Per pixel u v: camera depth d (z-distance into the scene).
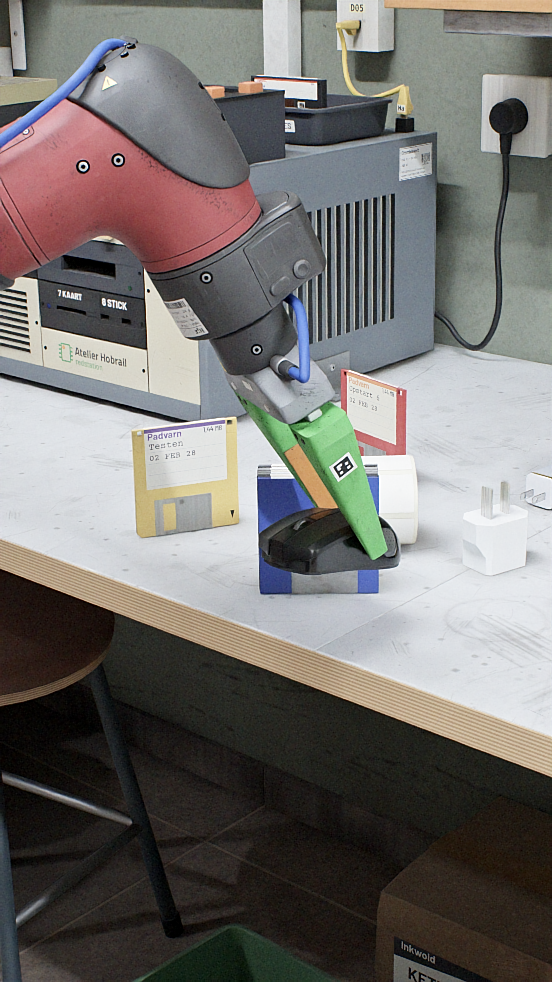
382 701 1.075
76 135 0.928
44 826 2.293
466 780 2.069
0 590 1.898
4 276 0.962
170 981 1.815
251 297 0.983
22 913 1.792
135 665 2.469
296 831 2.270
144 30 2.090
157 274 0.985
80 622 1.810
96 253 1.620
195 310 0.987
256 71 1.981
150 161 0.934
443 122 1.816
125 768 1.936
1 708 2.642
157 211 0.950
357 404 1.437
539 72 1.715
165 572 1.247
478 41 1.755
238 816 2.311
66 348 1.693
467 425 1.592
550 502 1.356
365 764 2.187
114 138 0.927
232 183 0.957
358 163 1.666
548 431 1.570
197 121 0.939
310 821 2.280
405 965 1.789
